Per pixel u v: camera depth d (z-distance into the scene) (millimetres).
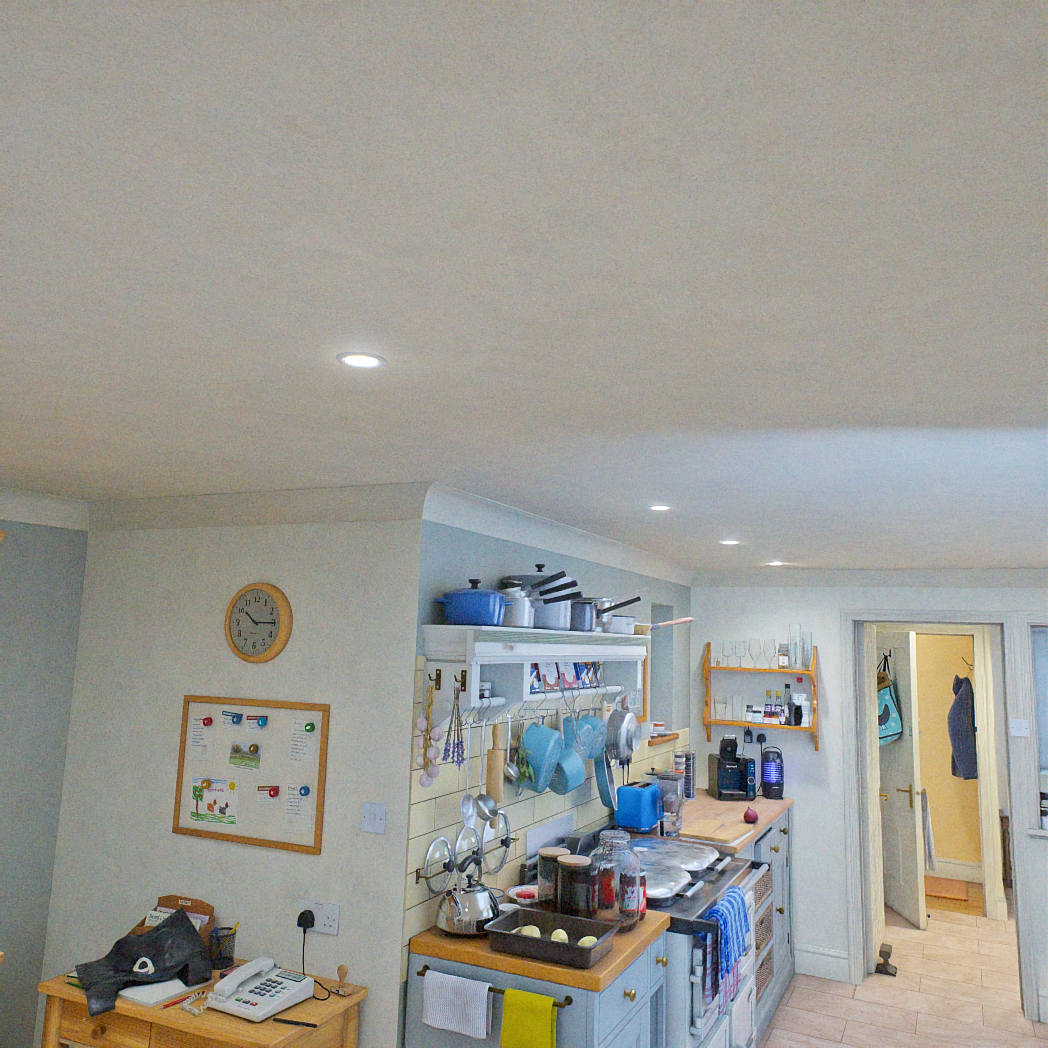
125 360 1575
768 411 1779
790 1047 4141
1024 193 922
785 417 1821
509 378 1605
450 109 800
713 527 3536
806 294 1189
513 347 1435
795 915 5133
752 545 4119
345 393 1739
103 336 1451
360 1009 2668
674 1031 2941
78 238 1092
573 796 3815
